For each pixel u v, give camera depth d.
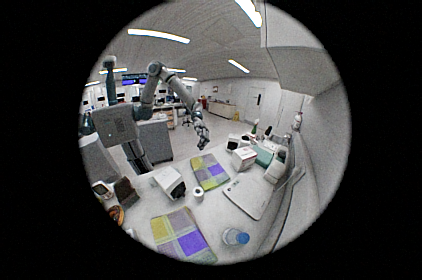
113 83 0.218
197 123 0.340
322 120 0.222
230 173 0.438
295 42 0.086
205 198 0.290
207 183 0.352
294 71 0.213
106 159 0.546
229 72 3.422
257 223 0.179
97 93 1.855
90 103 1.598
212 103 5.298
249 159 0.428
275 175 0.336
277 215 0.183
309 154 0.266
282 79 0.358
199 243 0.113
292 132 1.023
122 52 0.802
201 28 0.792
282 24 0.079
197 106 0.419
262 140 0.801
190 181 0.363
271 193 0.300
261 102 3.465
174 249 0.078
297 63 0.154
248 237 0.085
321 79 0.144
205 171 0.422
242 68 2.580
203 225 0.181
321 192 0.081
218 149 0.649
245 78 3.725
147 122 0.974
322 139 0.188
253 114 3.937
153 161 1.210
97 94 1.874
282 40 0.107
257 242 0.109
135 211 0.149
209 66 2.851
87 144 0.301
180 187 0.248
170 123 2.638
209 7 0.377
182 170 0.420
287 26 0.074
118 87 2.816
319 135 0.224
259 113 3.674
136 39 0.651
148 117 0.429
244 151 0.460
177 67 2.889
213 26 0.742
